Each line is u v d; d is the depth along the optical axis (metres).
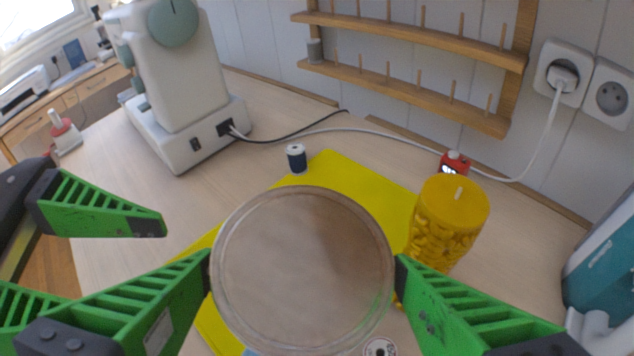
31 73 1.098
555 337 0.054
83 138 0.661
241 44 0.749
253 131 0.552
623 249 0.169
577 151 0.294
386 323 0.273
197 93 0.427
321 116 0.564
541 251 0.299
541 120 0.317
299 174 0.441
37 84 1.121
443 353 0.073
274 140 0.502
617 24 0.175
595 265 0.205
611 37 0.189
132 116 0.547
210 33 0.394
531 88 0.306
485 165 0.423
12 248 0.101
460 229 0.163
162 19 0.311
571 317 0.222
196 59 0.398
